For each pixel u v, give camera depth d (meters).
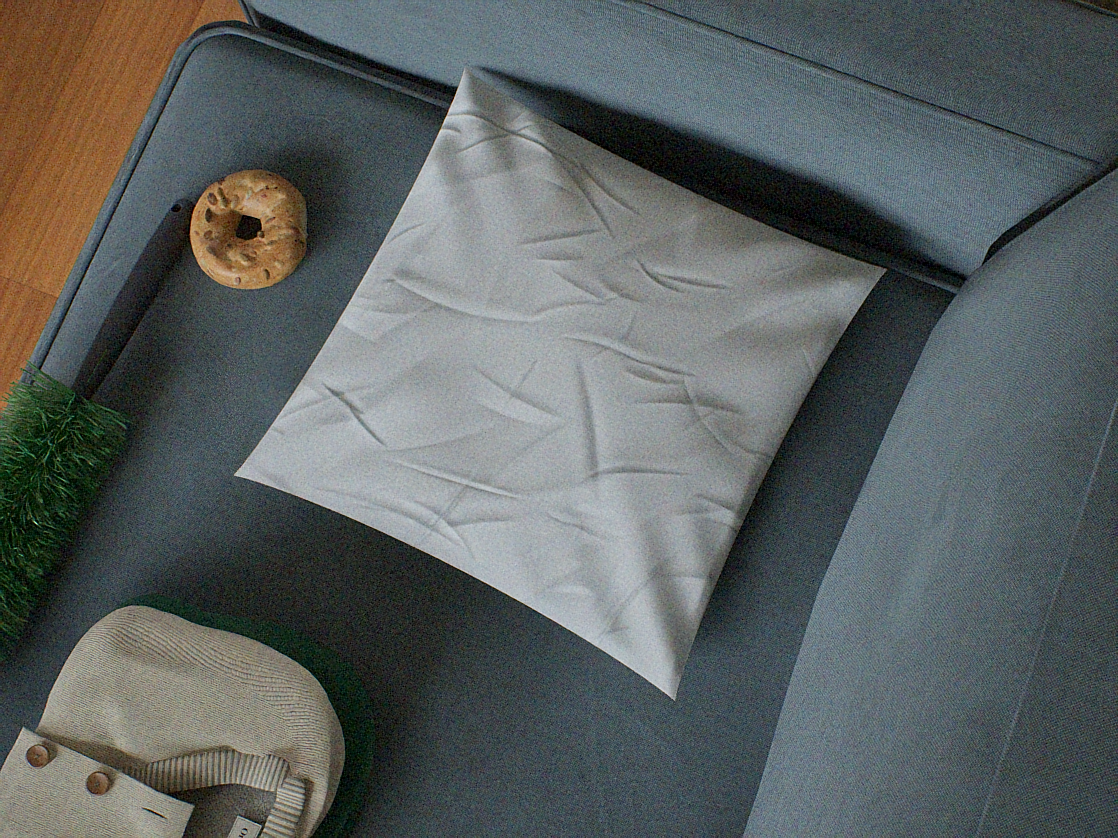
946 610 0.797
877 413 1.156
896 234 1.197
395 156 1.199
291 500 1.133
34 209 1.642
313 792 1.005
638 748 1.101
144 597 1.072
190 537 1.128
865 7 1.028
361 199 1.191
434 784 1.100
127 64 1.677
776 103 1.064
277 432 1.107
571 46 1.099
